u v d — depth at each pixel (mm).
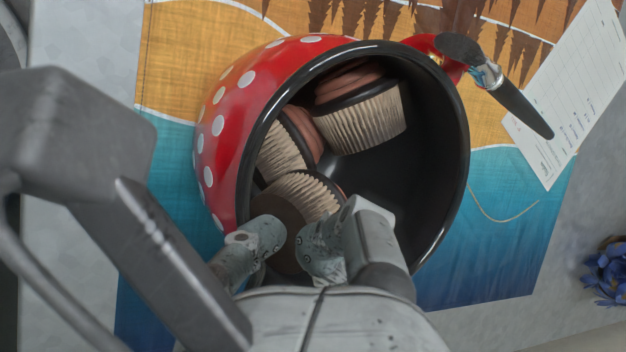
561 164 580
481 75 276
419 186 338
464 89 459
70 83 69
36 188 70
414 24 406
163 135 328
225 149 249
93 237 80
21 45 772
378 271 110
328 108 292
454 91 274
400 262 119
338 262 184
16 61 773
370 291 102
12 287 597
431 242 305
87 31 286
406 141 354
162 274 82
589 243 680
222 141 251
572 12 507
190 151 341
